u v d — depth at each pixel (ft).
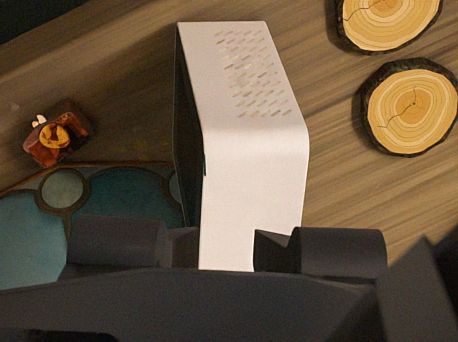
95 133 1.671
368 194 1.831
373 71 1.681
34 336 0.652
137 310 0.592
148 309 0.592
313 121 1.721
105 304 0.591
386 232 1.890
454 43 1.673
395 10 1.591
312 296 0.590
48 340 0.647
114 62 1.600
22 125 1.642
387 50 1.631
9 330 0.646
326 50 1.645
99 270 0.706
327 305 0.591
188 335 0.595
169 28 1.580
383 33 1.612
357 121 1.735
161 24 1.574
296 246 0.741
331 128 1.735
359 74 1.681
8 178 1.697
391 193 1.838
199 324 0.594
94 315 0.593
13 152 1.669
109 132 1.674
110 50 1.587
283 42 1.624
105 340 0.653
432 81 1.678
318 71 1.665
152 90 1.640
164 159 1.722
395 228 1.888
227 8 1.575
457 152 1.806
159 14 1.564
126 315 0.593
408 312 0.254
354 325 0.282
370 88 1.669
